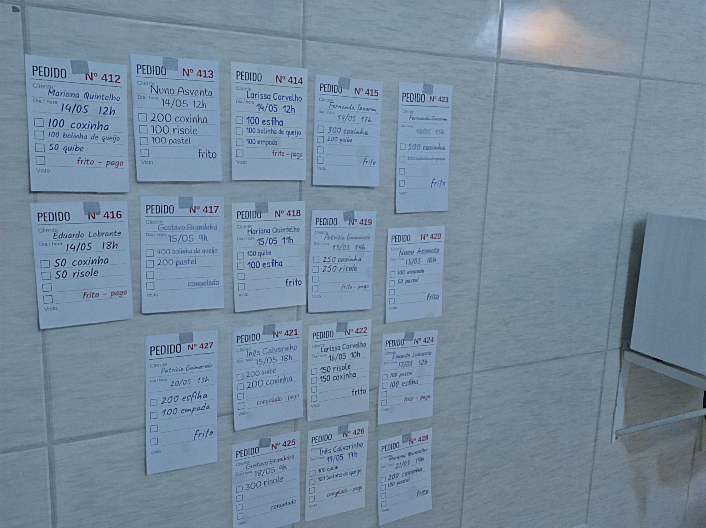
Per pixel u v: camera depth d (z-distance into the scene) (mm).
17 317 739
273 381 908
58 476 795
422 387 1036
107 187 751
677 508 1450
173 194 794
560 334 1166
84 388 789
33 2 688
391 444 1030
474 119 985
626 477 1340
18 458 769
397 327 993
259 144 831
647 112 1161
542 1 1003
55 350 765
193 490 884
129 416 822
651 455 1366
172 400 844
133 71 745
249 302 863
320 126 867
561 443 1224
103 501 827
